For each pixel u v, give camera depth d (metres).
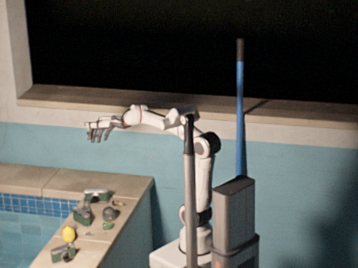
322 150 4.284
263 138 4.343
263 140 4.348
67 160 4.707
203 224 3.760
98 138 4.025
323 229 4.459
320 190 4.375
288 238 4.535
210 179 3.626
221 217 3.496
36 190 4.506
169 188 4.606
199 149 3.535
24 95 4.686
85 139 4.623
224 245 3.539
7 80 4.606
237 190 3.477
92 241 3.985
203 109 4.408
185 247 3.766
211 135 3.546
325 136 4.250
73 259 3.832
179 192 4.600
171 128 3.413
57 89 4.758
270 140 4.338
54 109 4.600
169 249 3.816
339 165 4.292
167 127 3.391
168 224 4.699
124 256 4.264
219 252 3.548
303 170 4.355
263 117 4.295
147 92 4.667
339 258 4.502
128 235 4.304
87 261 3.812
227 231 3.509
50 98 4.630
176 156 4.517
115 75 8.725
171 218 4.678
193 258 3.596
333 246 4.483
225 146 4.418
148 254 4.696
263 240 4.580
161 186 4.614
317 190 4.379
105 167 4.660
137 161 4.592
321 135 4.254
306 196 4.409
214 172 4.495
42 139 4.696
